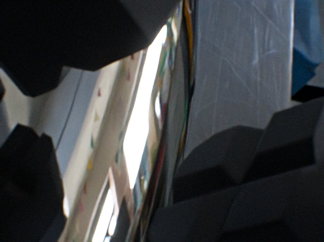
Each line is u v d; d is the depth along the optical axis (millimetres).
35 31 70
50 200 93
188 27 123
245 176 85
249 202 78
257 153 85
